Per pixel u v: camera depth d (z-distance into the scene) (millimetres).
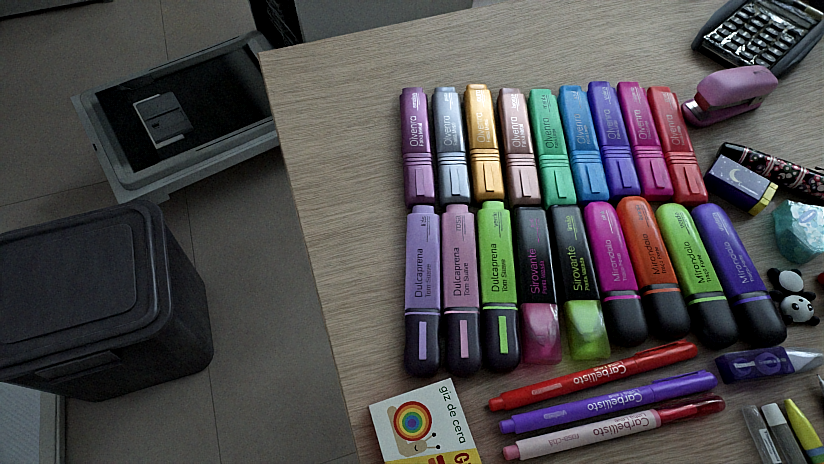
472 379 324
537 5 497
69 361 801
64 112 1402
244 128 1158
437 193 391
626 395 311
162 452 994
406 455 293
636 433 310
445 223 365
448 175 384
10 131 1369
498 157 394
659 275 344
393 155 408
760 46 452
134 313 828
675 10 496
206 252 1202
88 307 827
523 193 375
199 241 1216
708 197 392
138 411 1030
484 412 315
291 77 448
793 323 345
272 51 463
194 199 1272
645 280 344
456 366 316
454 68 455
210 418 1025
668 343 337
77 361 796
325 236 373
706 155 412
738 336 326
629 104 420
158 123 1162
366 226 377
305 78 447
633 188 381
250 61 1292
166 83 1241
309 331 1114
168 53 1515
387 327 340
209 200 1271
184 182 1124
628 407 311
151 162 1109
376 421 301
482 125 408
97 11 1600
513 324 329
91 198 1271
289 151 409
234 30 1565
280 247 1211
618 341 328
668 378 319
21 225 1232
